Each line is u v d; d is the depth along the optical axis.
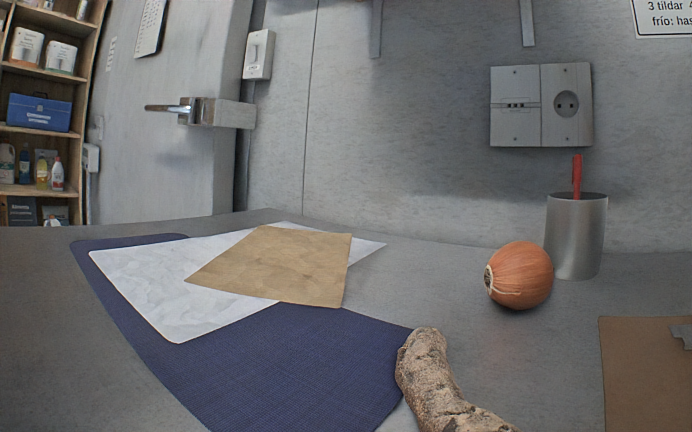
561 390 0.127
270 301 0.248
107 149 1.077
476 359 0.176
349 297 0.282
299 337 0.199
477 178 0.492
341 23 0.671
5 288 0.124
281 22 0.760
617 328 0.176
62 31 1.583
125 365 0.118
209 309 0.213
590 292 0.256
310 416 0.117
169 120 0.806
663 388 0.094
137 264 0.258
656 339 0.144
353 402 0.132
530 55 0.483
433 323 0.234
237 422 0.102
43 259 0.194
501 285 0.238
